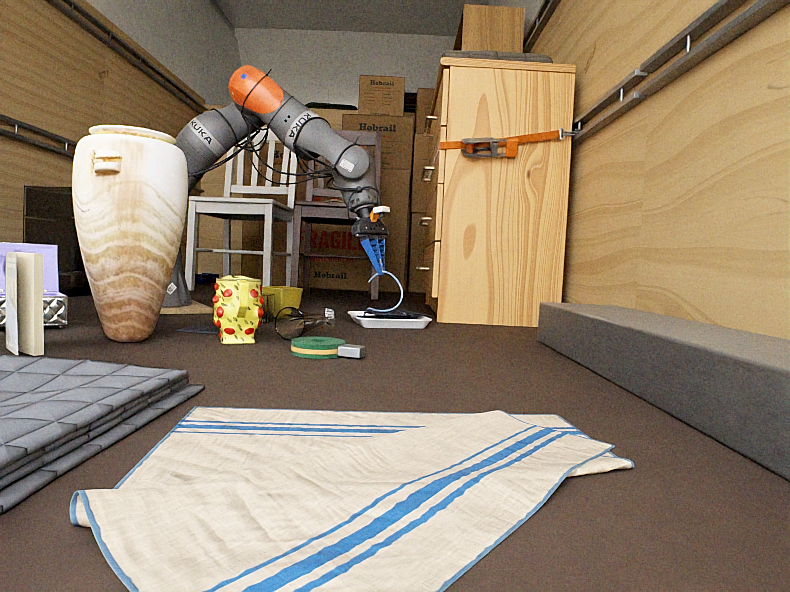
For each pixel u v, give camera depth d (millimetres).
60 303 1060
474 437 512
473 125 1555
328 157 1439
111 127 881
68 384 543
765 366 468
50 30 2006
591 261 1443
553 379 825
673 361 633
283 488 361
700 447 518
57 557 275
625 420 607
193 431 493
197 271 3732
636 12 1201
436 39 4269
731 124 828
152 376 579
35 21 1915
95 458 416
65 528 306
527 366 928
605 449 496
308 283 2864
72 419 414
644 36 1156
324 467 402
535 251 1578
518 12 2268
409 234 3509
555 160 1559
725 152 843
